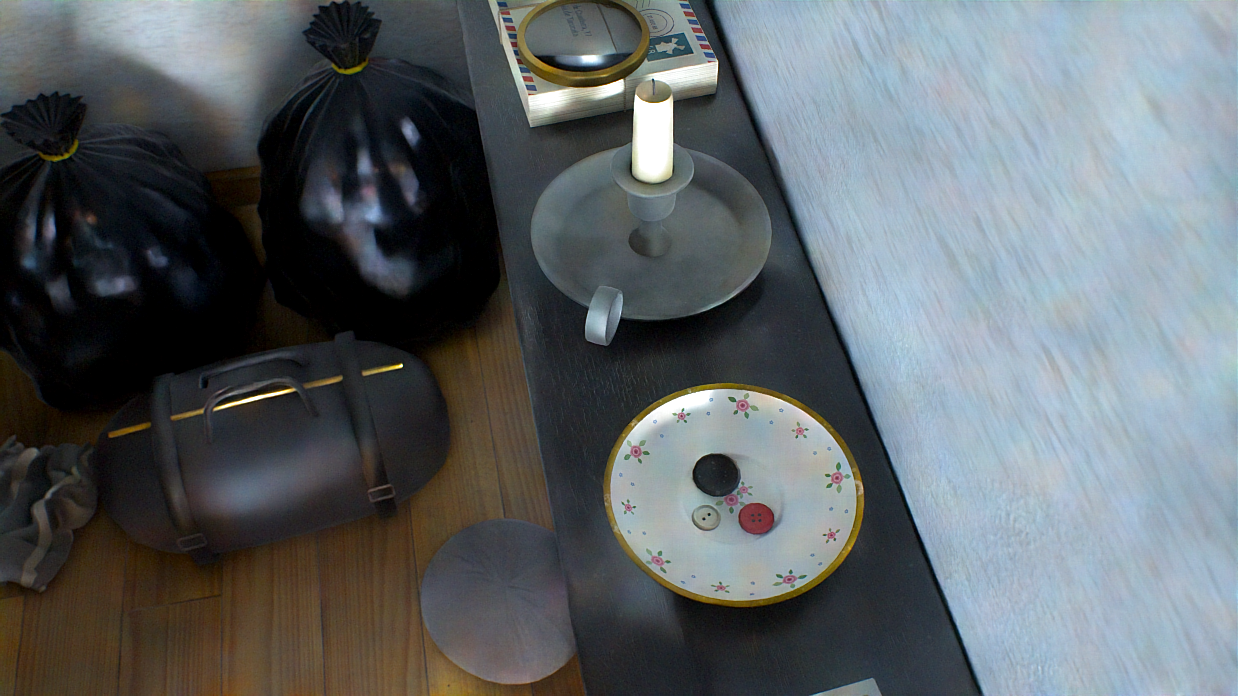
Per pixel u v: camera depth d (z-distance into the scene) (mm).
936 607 521
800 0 596
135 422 1730
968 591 498
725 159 694
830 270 616
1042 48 368
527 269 643
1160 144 315
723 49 756
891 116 500
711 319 621
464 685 1733
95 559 1862
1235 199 288
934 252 477
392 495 1779
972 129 425
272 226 1924
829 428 559
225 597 1821
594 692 499
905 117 485
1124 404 353
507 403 2036
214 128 2187
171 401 1739
